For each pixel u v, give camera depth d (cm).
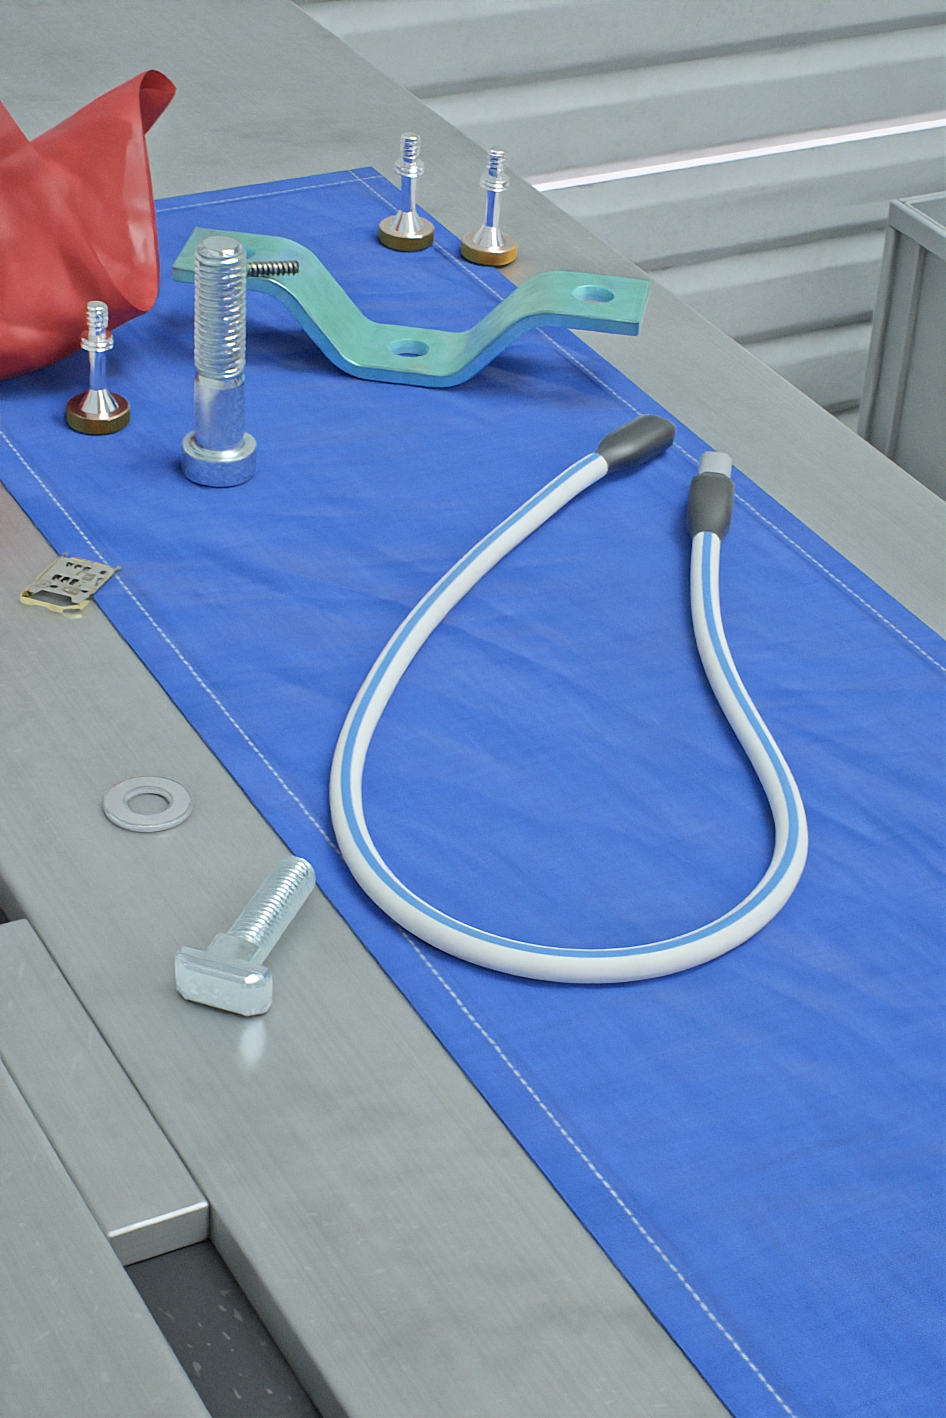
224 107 101.8
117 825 64.9
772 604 74.6
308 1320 52.3
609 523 77.8
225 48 106.7
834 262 216.6
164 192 95.2
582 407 83.5
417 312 88.3
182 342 85.6
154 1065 58.0
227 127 100.3
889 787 67.8
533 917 62.7
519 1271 53.7
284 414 82.1
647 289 83.6
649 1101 57.8
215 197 94.8
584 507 78.4
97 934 61.5
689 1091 58.1
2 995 59.9
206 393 77.0
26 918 62.4
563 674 71.2
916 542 78.0
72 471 78.5
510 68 194.8
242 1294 54.4
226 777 66.8
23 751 67.2
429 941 61.4
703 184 206.9
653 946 60.9
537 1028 59.6
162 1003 59.7
